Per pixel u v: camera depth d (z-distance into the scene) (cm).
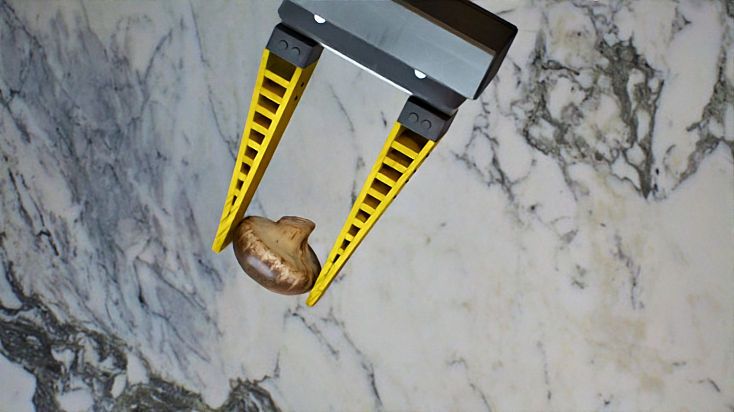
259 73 79.2
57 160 116.9
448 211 115.5
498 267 114.4
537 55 118.2
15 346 113.7
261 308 114.0
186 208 115.9
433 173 116.2
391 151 79.5
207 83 118.2
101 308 114.2
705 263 114.2
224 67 118.4
